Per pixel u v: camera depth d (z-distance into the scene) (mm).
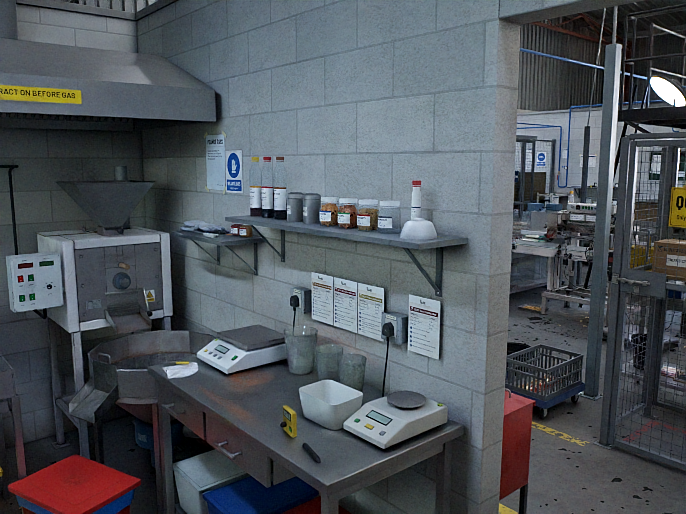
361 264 2379
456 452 2084
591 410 4243
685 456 3556
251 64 2859
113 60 3100
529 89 15949
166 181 3739
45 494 2527
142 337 3268
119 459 3534
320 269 2591
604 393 3664
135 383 2693
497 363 1993
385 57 2166
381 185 2247
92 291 3213
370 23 2209
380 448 1844
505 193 1910
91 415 2638
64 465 2776
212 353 2609
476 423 2002
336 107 2405
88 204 3186
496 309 1952
